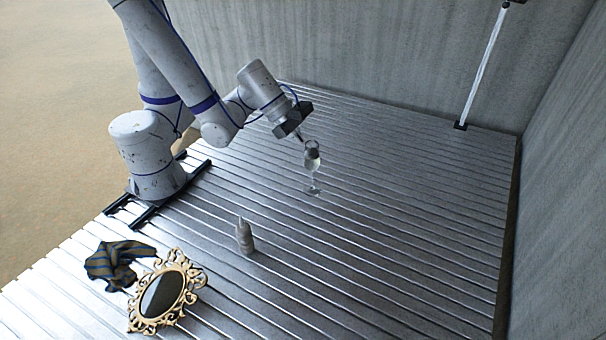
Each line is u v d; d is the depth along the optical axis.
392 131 1.541
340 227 1.134
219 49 2.177
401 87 1.719
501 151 1.417
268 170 1.361
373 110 1.681
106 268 0.988
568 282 0.665
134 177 1.164
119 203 1.216
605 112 0.771
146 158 1.099
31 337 0.877
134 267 1.026
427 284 0.966
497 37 1.380
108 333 0.879
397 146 1.456
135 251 1.055
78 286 0.982
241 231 0.974
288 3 1.740
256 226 1.136
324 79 1.920
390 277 0.985
